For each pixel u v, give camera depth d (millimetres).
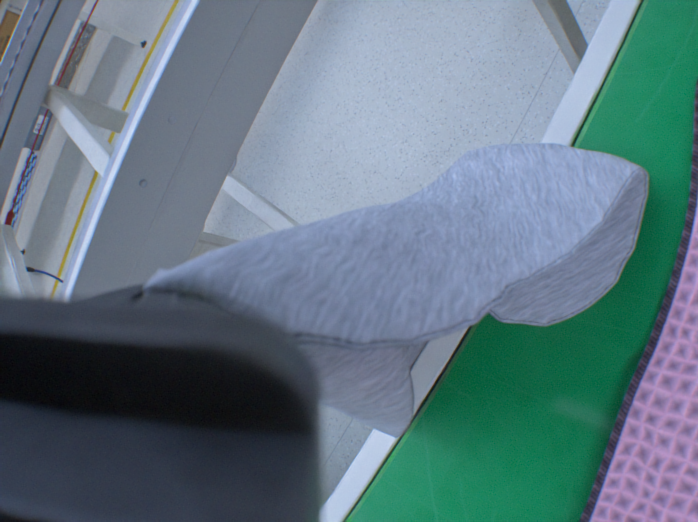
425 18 1268
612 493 159
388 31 1339
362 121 1338
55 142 2882
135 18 2467
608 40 201
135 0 2539
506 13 1122
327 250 123
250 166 1591
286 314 105
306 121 1470
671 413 152
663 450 151
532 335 198
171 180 510
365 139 1321
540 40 1058
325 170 1389
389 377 161
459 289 132
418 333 115
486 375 207
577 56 867
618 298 180
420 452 219
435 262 139
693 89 171
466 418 209
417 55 1264
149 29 2309
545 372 192
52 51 1075
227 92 502
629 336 175
